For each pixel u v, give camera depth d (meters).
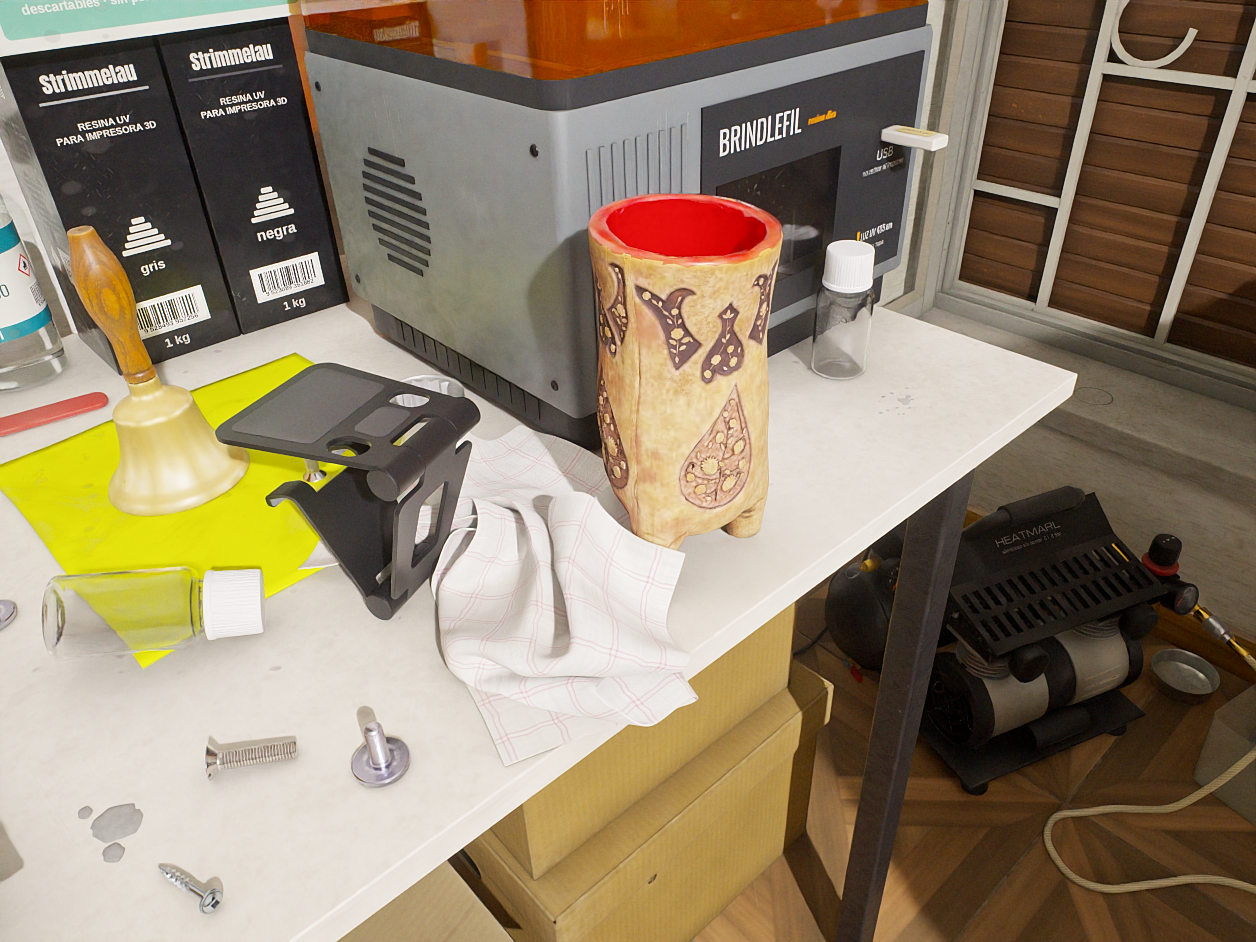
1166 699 1.329
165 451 0.536
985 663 1.122
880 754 0.829
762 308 0.411
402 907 0.818
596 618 0.411
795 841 1.158
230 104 0.670
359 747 0.398
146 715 0.417
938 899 1.089
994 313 1.617
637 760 0.862
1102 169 1.451
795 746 1.010
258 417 0.425
